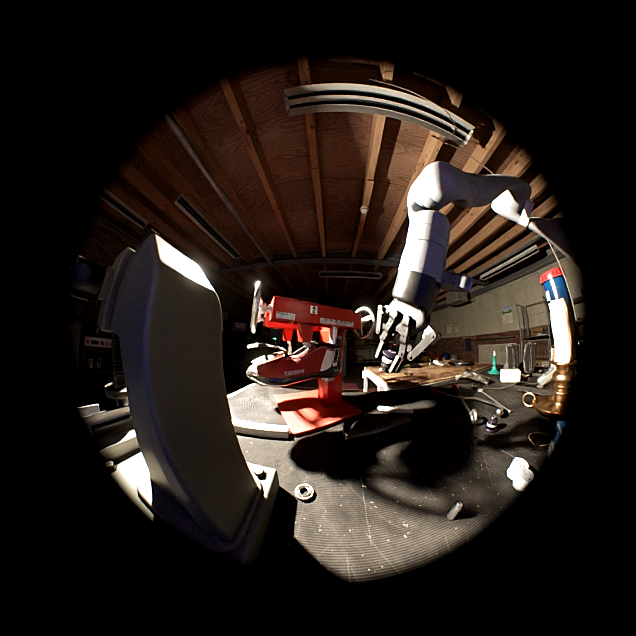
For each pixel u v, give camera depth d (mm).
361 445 227
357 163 818
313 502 87
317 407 420
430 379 624
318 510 73
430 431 216
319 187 1014
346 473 147
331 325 383
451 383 499
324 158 790
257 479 89
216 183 670
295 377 282
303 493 103
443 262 127
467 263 1828
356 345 5877
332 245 2319
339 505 82
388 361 210
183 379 57
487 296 2234
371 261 2409
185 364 63
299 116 340
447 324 4203
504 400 164
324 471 154
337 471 154
